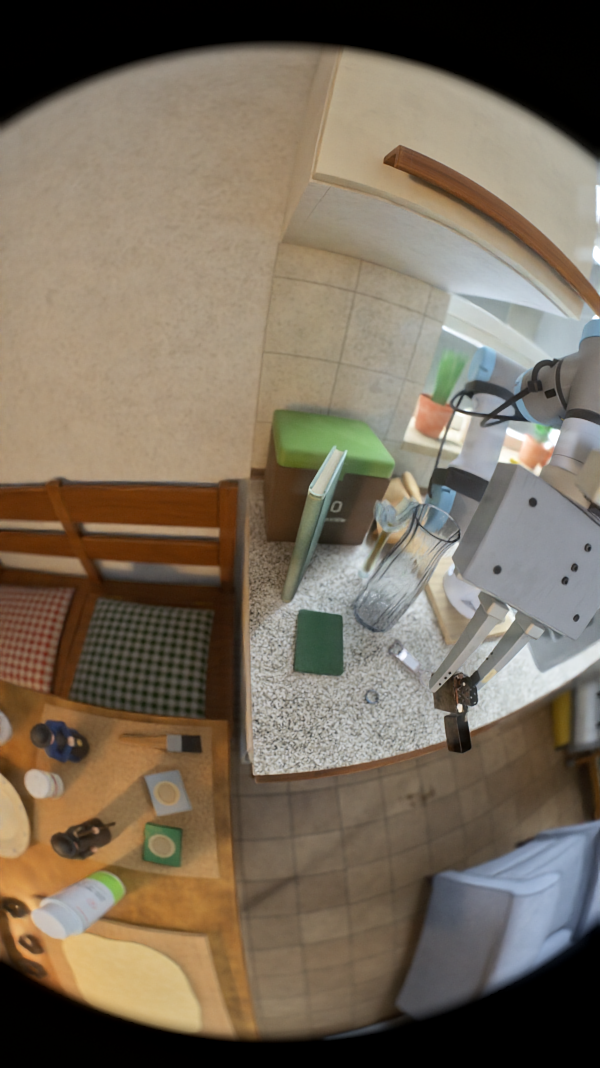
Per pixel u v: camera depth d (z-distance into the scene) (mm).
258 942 319
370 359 481
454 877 395
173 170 174
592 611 128
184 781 356
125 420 544
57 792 260
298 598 455
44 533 721
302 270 353
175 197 223
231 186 221
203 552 809
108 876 183
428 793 844
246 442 616
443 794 831
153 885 201
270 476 502
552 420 174
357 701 346
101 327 388
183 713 640
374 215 145
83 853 175
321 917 429
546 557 138
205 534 814
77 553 772
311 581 482
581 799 554
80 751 325
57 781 275
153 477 660
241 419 575
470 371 349
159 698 647
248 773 904
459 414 763
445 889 366
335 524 511
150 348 441
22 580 827
